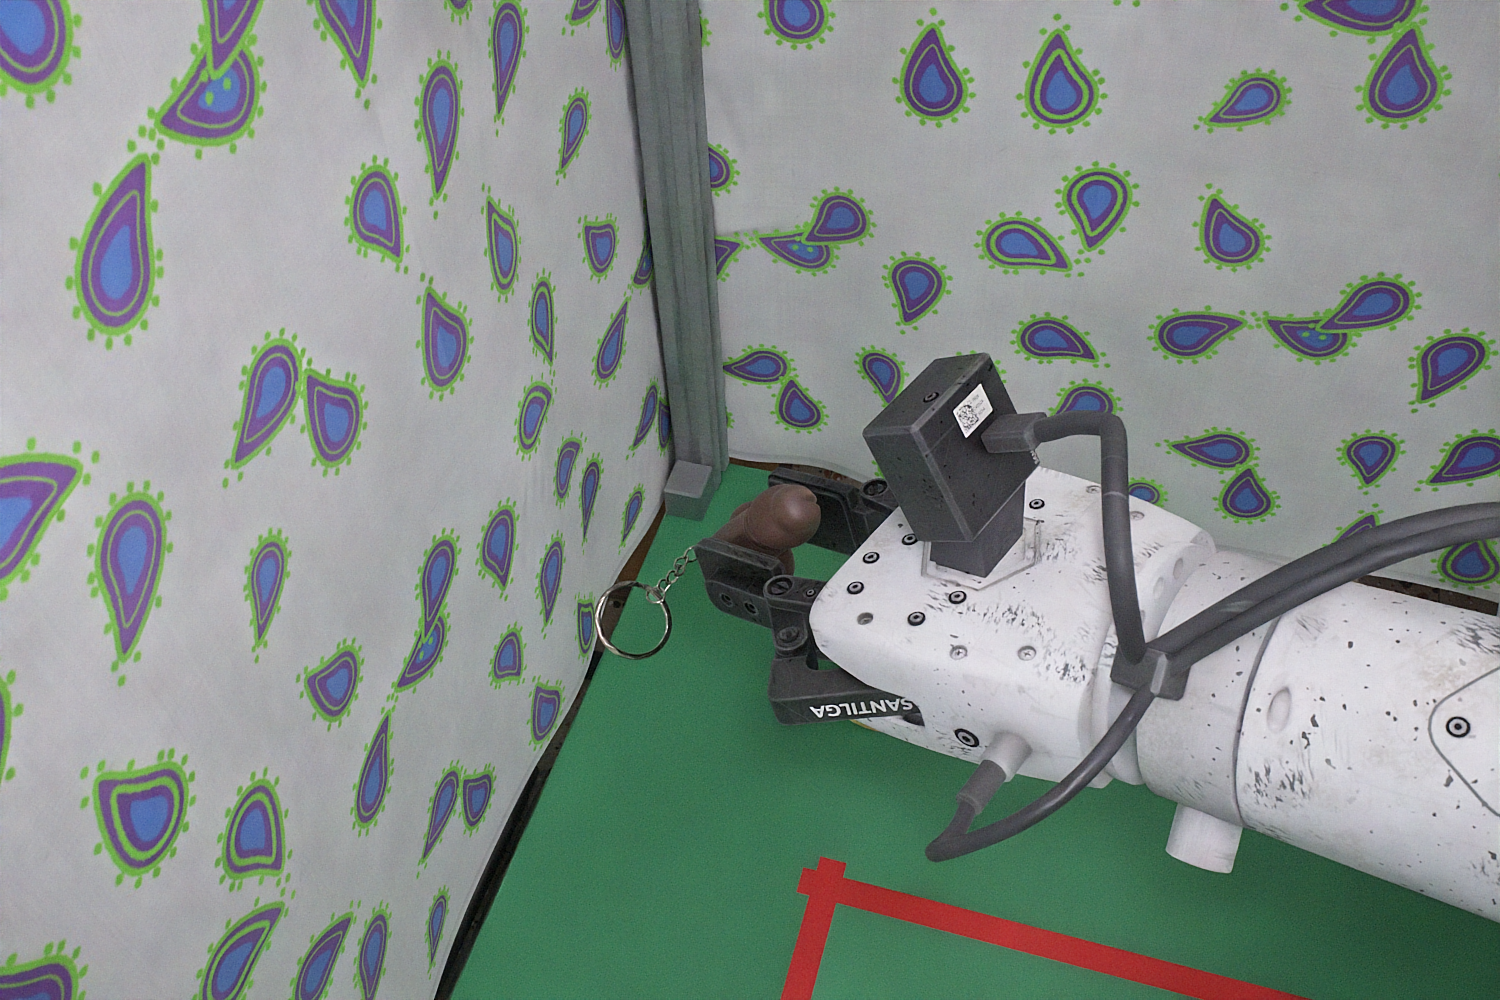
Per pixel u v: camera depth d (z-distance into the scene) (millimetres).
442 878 712
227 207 427
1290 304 741
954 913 743
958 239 770
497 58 586
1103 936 732
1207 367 793
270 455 478
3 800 370
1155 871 756
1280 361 771
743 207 802
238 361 449
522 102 620
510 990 724
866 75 716
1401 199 678
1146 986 714
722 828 782
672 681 850
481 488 649
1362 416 785
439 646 648
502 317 629
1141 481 879
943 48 684
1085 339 809
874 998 715
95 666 398
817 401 915
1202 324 772
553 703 812
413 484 585
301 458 498
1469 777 320
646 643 870
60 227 359
